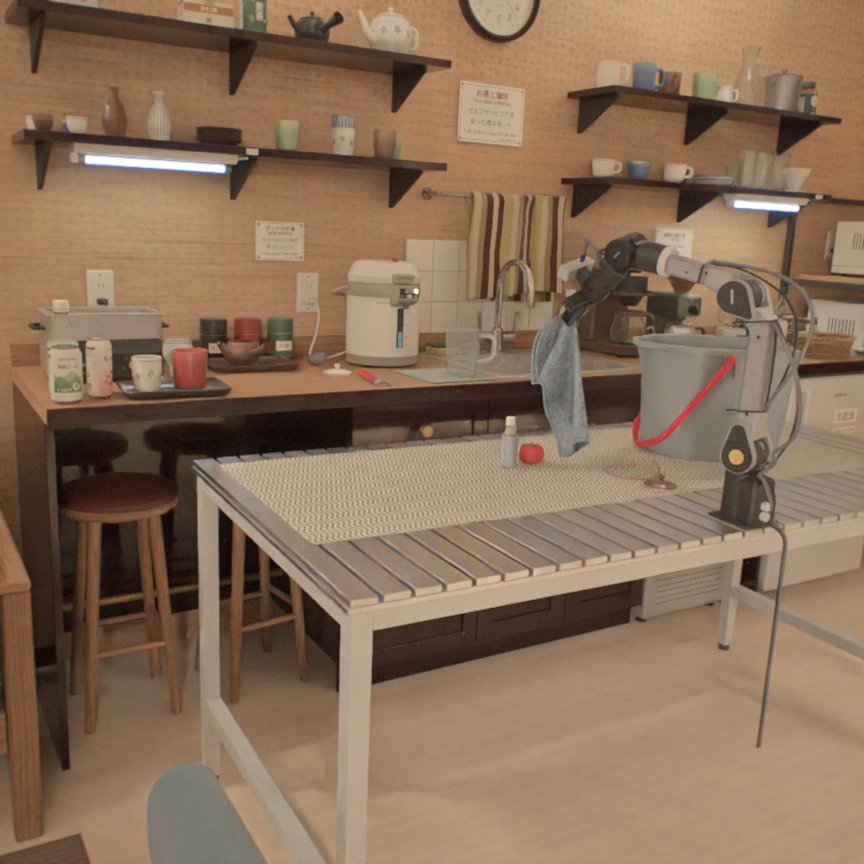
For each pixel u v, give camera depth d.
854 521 1.772
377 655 2.492
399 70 2.656
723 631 2.857
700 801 2.097
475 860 1.870
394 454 2.062
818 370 3.119
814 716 2.493
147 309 2.368
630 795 2.108
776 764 2.257
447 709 2.451
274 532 1.519
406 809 2.024
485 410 2.503
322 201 2.726
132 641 2.713
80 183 2.381
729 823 2.022
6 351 2.376
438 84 2.838
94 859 1.827
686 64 3.320
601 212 3.264
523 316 3.172
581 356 3.026
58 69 2.301
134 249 2.484
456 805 2.046
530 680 2.627
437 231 2.944
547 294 3.146
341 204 2.759
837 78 3.734
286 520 1.578
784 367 2.047
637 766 2.224
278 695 2.487
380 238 2.848
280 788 2.080
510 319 3.147
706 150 3.455
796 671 2.750
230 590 2.812
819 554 3.369
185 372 2.094
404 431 2.396
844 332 3.660
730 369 2.053
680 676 2.689
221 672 2.600
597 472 1.979
